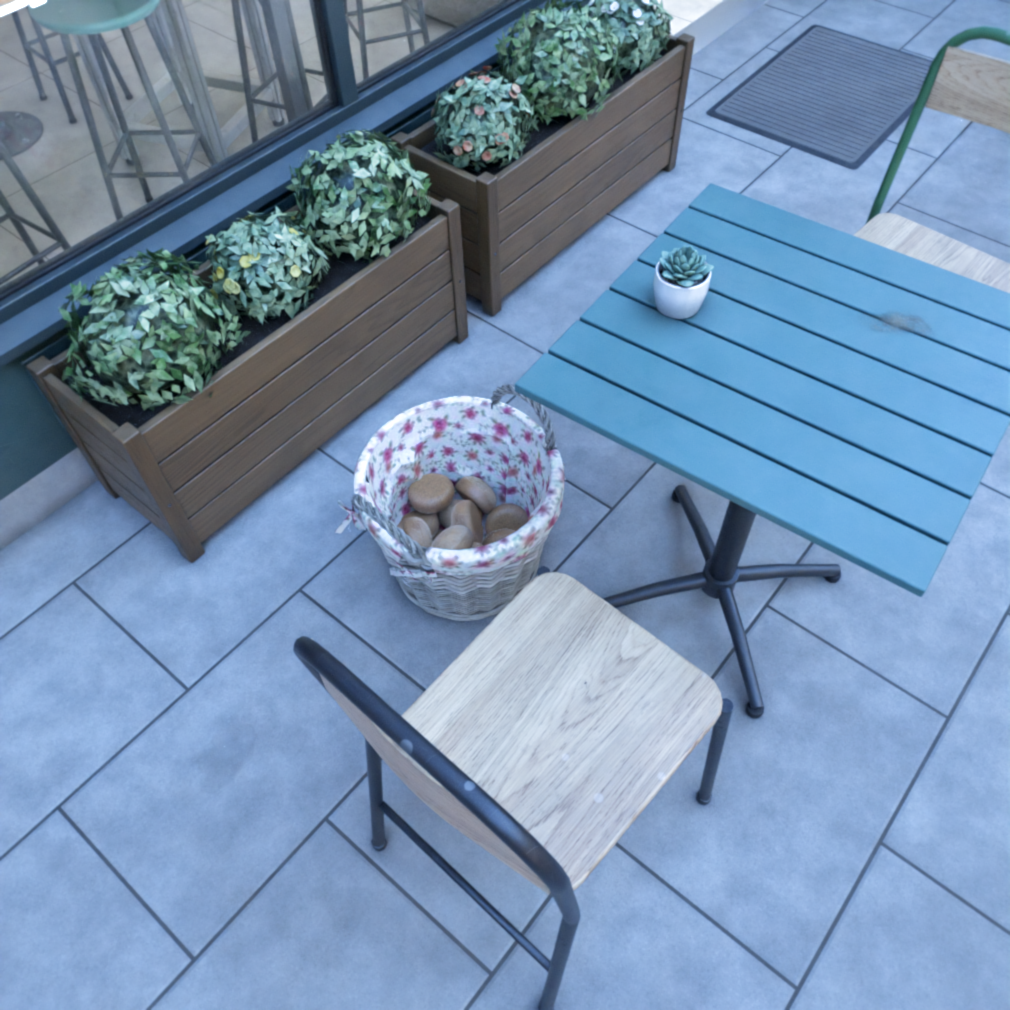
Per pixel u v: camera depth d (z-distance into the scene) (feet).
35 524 6.533
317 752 5.466
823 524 3.579
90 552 6.385
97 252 5.859
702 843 5.109
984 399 3.979
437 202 6.700
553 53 7.020
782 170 9.129
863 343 4.206
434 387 7.331
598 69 7.322
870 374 4.083
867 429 3.881
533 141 7.446
